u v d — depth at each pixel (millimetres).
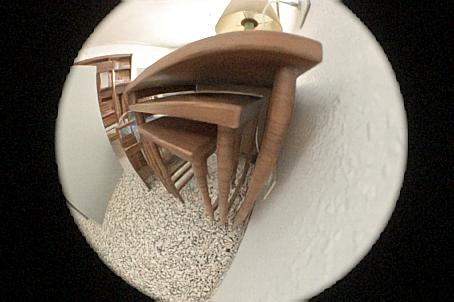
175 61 63
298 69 56
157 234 206
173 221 294
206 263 154
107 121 369
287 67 52
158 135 141
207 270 125
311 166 72
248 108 88
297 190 83
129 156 281
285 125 74
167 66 70
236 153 425
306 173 77
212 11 831
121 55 750
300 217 53
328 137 53
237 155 428
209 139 143
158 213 301
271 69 82
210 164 691
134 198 309
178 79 177
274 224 94
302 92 126
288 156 159
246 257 97
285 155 181
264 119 525
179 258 145
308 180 69
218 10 813
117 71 984
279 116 72
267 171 101
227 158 116
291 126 181
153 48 1702
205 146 133
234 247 232
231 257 171
